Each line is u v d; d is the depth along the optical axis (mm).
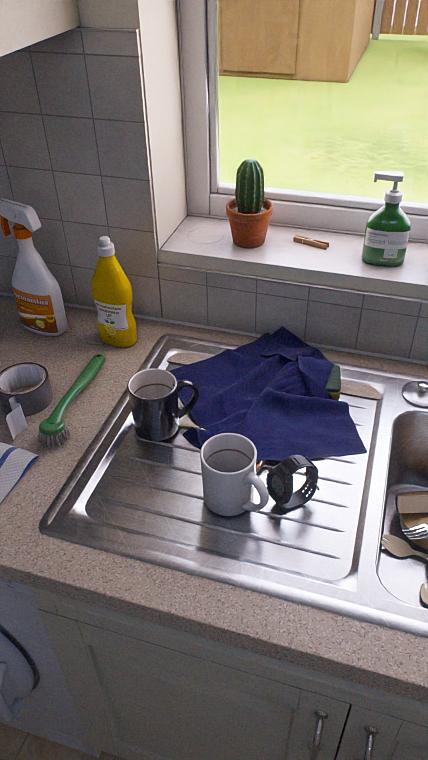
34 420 1037
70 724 1331
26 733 1490
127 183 1096
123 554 824
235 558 817
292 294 1135
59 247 1232
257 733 1010
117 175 1092
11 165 1147
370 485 910
